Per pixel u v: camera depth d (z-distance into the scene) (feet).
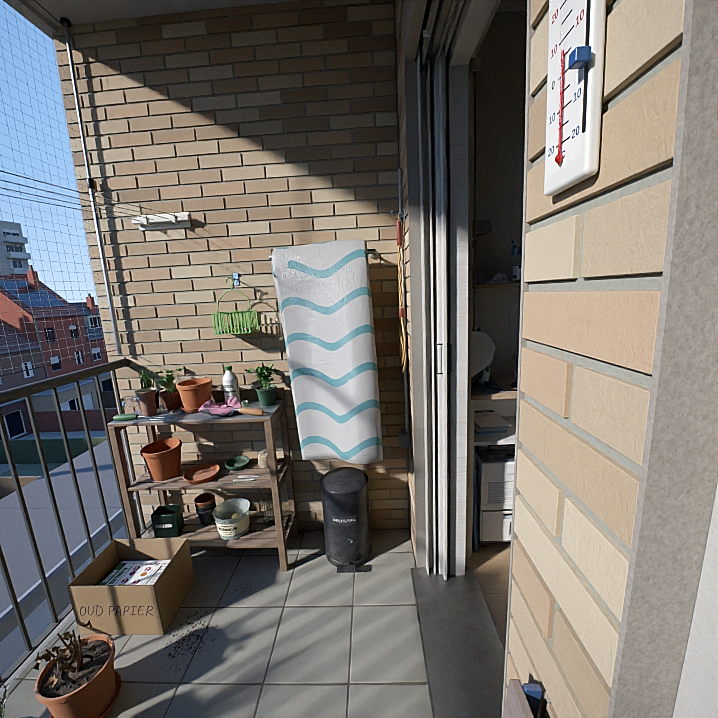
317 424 5.057
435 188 4.137
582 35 0.757
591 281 0.870
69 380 4.570
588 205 0.865
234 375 5.433
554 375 1.035
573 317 0.925
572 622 0.982
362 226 5.245
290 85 4.905
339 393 4.787
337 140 5.024
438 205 4.137
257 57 4.847
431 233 4.206
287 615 4.581
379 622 4.414
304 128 5.006
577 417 0.930
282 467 6.040
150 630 4.352
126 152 5.137
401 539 5.911
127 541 5.107
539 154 1.085
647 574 0.734
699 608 0.732
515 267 5.086
